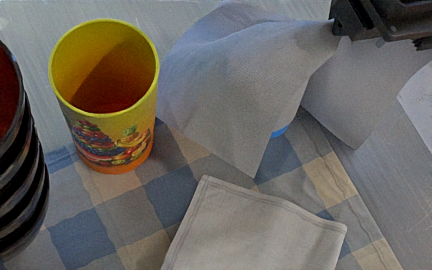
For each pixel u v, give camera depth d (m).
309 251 0.958
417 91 1.705
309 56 0.897
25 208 0.861
